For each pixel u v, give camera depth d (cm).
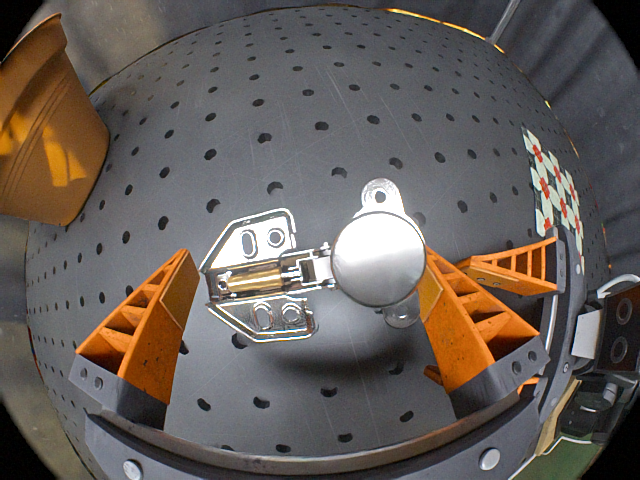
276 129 17.9
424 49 24.2
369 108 19.0
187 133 17.8
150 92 20.2
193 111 18.6
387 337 13.9
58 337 10.6
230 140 17.5
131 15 13.4
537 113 23.9
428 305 7.7
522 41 22.7
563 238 7.2
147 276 14.2
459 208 17.8
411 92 20.2
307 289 9.4
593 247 16.7
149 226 15.3
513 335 5.1
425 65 22.5
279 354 13.4
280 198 16.2
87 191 15.0
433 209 16.4
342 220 15.9
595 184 19.5
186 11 20.5
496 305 5.8
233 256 8.9
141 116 18.8
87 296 13.0
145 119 19.1
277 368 13.1
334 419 12.1
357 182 16.7
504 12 19.3
